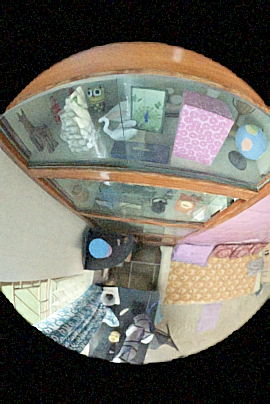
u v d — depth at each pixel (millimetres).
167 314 1694
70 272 830
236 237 1087
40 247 535
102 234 1143
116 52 90
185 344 1388
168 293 1543
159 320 1317
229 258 1652
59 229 710
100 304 1108
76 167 364
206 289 1518
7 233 334
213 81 108
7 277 293
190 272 1633
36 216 510
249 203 393
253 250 1531
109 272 1993
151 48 83
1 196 303
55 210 662
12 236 359
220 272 1590
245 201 390
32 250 475
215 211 712
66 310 588
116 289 1253
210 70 94
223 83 104
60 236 721
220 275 1573
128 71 118
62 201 656
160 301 1498
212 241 1370
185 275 1623
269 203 398
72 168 364
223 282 1526
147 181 380
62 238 743
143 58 99
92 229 1097
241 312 1498
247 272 1527
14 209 373
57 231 689
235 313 1520
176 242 1468
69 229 827
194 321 1591
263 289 1595
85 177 401
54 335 333
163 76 125
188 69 103
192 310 1685
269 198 365
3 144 242
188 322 1596
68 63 96
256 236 1015
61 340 336
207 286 1533
